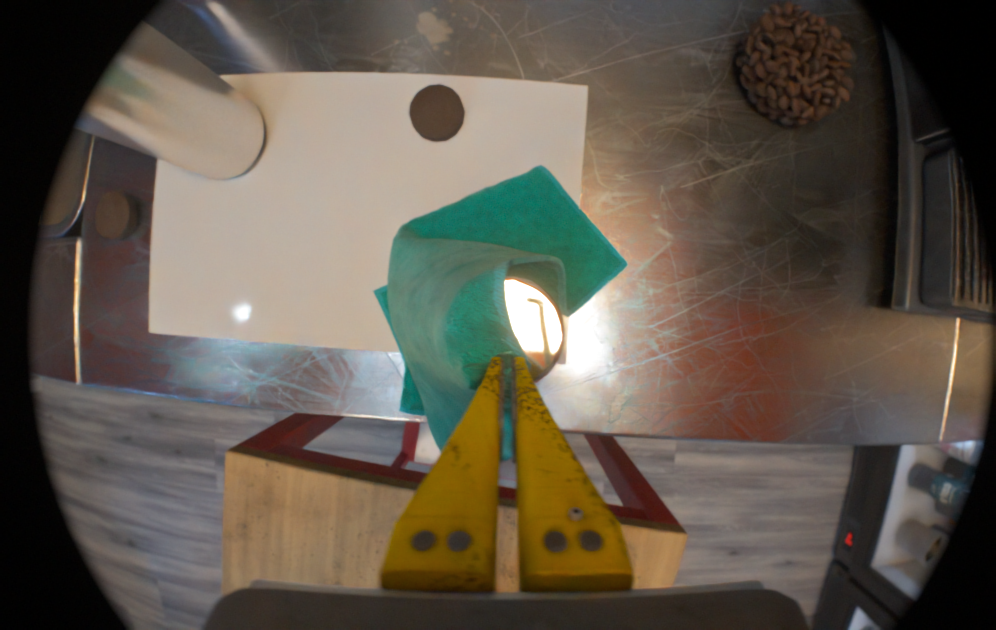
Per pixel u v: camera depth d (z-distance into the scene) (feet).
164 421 4.020
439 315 0.546
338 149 0.967
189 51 0.943
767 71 0.877
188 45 0.941
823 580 4.235
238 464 1.075
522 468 0.312
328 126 0.962
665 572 1.110
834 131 0.974
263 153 0.965
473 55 0.955
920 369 1.028
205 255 0.984
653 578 1.111
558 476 0.299
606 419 1.030
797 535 4.180
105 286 0.991
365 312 0.999
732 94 0.967
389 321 0.993
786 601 0.197
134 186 0.971
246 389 1.017
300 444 1.365
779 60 0.848
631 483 1.404
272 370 1.014
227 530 1.091
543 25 0.950
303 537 1.093
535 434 0.349
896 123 0.972
